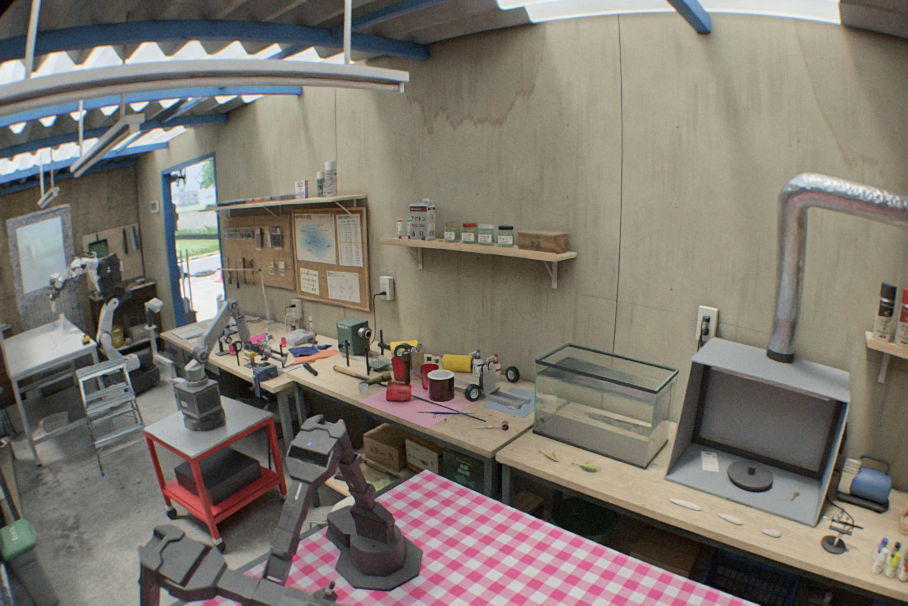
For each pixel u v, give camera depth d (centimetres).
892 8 74.1
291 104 285.9
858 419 148.7
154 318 566.3
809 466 154.8
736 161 151.2
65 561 221.1
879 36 96.7
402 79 129.4
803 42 117.0
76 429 370.6
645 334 197.0
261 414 262.4
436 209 242.5
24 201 396.0
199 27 129.3
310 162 290.3
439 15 169.1
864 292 135.6
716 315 172.6
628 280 194.3
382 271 279.3
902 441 137.9
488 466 188.6
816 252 143.4
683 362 190.1
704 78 146.2
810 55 117.5
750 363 151.0
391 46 195.4
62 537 239.4
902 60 94.9
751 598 173.9
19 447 335.6
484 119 209.1
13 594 154.1
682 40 144.7
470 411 211.9
